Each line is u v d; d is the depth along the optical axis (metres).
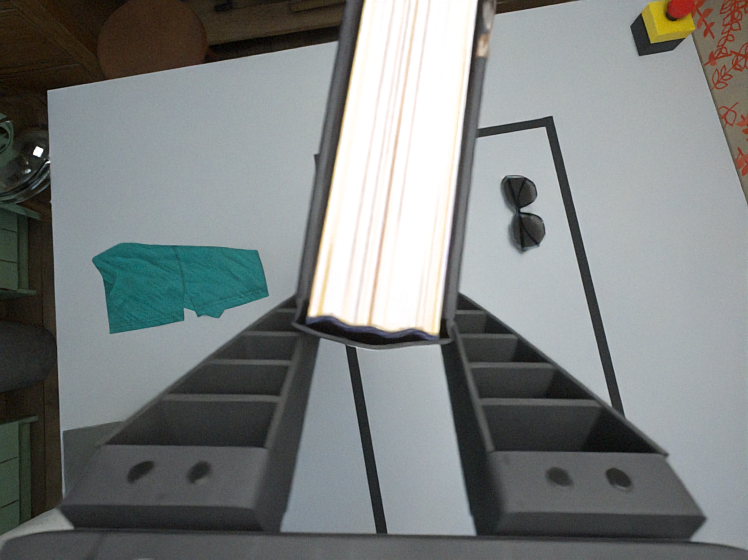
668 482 0.072
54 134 0.723
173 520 0.072
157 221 0.692
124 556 0.056
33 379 1.352
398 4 0.129
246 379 0.105
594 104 0.704
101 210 0.698
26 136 1.064
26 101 1.089
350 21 0.122
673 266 0.656
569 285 0.655
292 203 0.690
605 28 0.726
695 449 0.611
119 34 1.045
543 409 0.090
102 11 1.300
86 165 0.712
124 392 0.648
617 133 0.694
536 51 0.723
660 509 0.068
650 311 0.645
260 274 0.670
